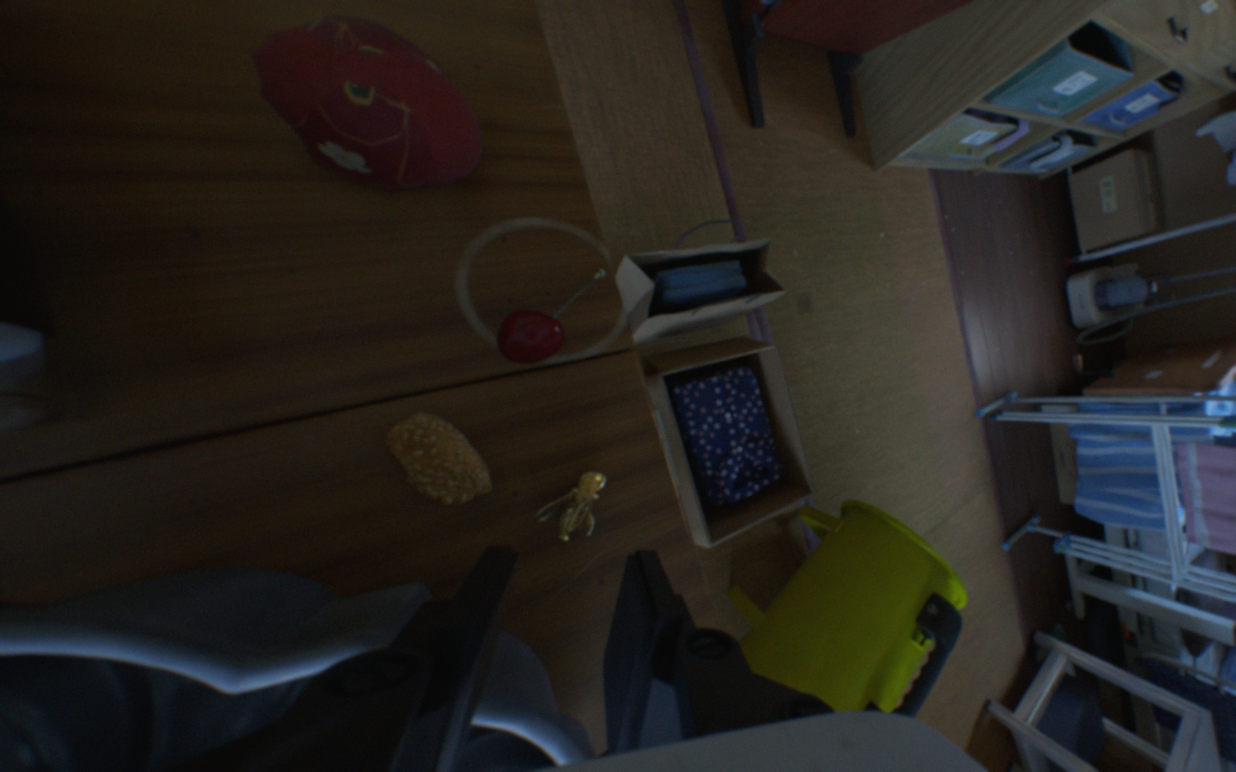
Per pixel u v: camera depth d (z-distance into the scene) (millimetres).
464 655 60
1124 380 1551
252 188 140
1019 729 1354
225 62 137
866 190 1254
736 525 754
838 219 1187
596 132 834
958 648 1410
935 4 840
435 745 54
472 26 177
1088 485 1582
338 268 151
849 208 1213
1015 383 1679
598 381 200
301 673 79
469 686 62
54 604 80
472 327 173
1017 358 1696
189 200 132
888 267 1295
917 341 1356
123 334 124
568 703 187
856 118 1243
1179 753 1147
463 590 70
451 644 60
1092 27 1112
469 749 163
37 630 63
